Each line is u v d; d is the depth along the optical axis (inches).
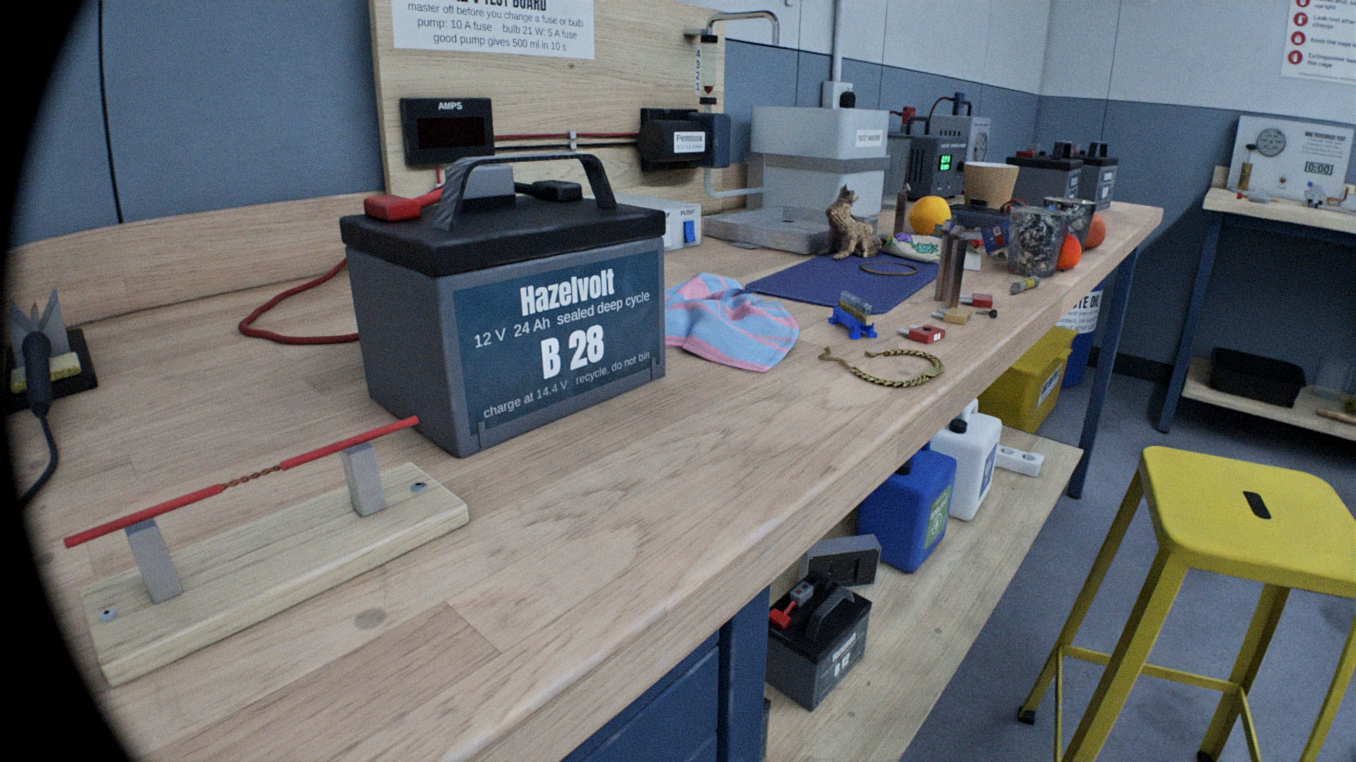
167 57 22.30
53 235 20.35
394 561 10.94
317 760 7.21
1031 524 60.44
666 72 41.59
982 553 56.23
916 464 53.99
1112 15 103.14
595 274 16.03
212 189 24.95
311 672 8.50
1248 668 38.99
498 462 14.26
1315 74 87.14
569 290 15.51
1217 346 105.79
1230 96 95.61
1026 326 25.61
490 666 8.95
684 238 36.28
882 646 45.89
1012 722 47.29
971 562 55.04
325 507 11.50
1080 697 49.35
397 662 8.86
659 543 11.83
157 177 23.15
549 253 14.80
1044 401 93.04
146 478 12.58
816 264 33.27
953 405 20.17
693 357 20.69
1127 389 110.04
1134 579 63.07
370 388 16.71
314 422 15.54
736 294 26.62
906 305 27.18
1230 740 44.32
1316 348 96.18
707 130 41.87
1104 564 40.62
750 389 18.47
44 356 14.97
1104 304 116.04
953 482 55.52
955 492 60.13
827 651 39.49
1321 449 89.54
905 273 31.50
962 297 28.69
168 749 6.83
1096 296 104.60
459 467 13.98
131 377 17.36
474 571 10.86
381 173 30.65
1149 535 70.15
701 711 15.76
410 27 28.43
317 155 28.08
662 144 39.06
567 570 11.02
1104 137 109.11
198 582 9.27
